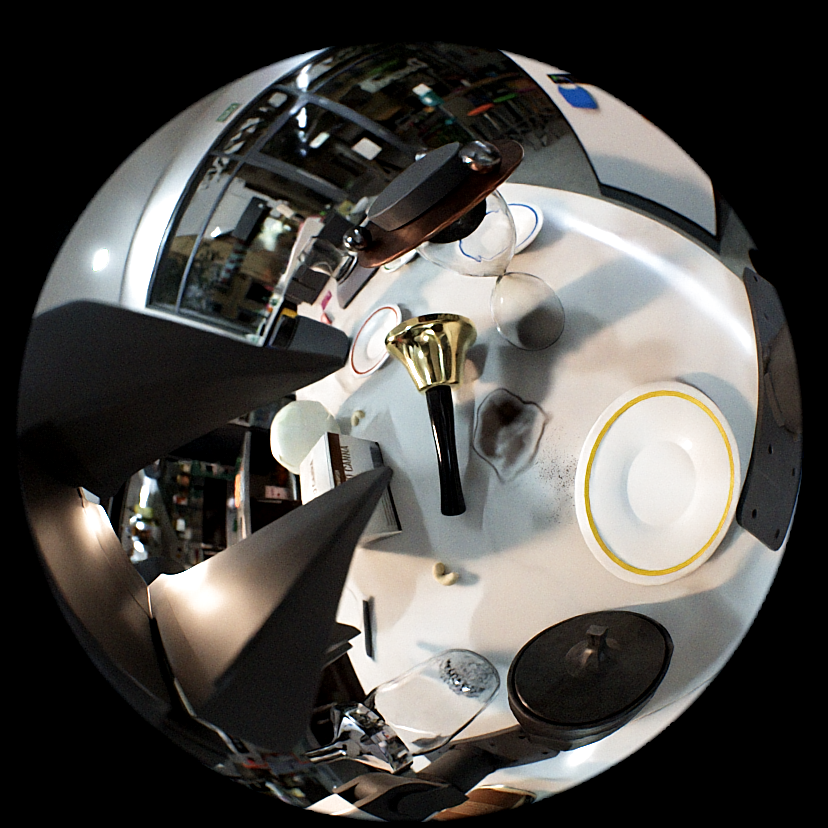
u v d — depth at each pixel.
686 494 0.069
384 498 0.238
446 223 0.055
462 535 0.182
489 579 0.155
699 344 0.067
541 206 0.164
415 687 0.163
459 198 0.053
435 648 0.166
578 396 0.137
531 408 0.162
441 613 0.174
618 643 0.053
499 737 0.072
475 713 0.109
